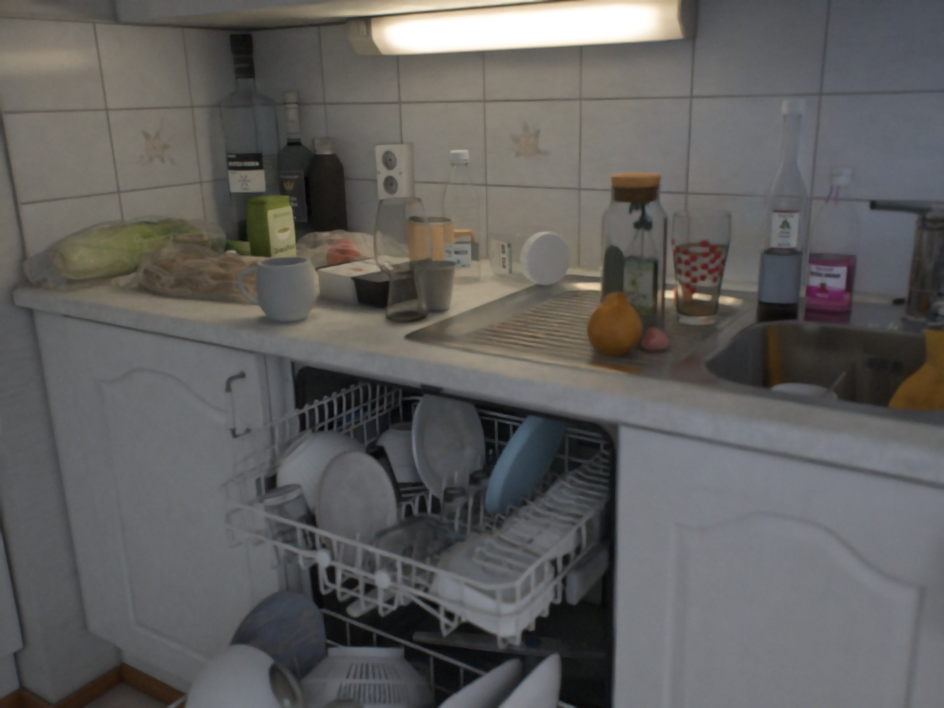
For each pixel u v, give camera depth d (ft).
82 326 5.207
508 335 4.140
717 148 4.865
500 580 3.469
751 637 3.304
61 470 5.788
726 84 4.753
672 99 4.933
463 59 5.596
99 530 5.694
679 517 3.340
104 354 5.158
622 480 3.437
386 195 6.065
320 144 6.133
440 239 5.422
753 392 3.202
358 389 4.992
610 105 5.139
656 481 3.355
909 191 4.406
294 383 4.577
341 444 4.238
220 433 4.752
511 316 4.521
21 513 5.623
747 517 3.203
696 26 4.747
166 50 6.002
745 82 4.698
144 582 5.557
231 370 4.567
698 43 4.779
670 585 3.448
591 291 5.024
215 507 4.948
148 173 6.013
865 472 2.919
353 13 5.410
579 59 5.173
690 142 4.938
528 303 4.744
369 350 3.900
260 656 3.972
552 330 4.238
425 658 5.434
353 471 4.104
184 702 6.035
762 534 3.173
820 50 4.464
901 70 4.293
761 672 3.319
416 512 4.273
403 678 4.062
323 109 6.330
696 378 3.381
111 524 5.596
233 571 5.009
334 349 3.988
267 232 5.363
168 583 5.410
